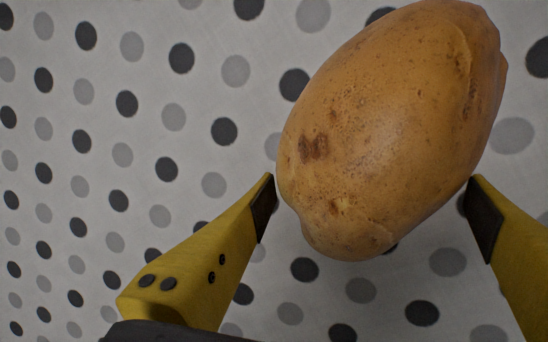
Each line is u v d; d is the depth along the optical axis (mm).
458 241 164
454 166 97
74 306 273
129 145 212
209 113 189
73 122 222
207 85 185
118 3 188
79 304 270
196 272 83
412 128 90
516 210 90
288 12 161
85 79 209
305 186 116
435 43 89
